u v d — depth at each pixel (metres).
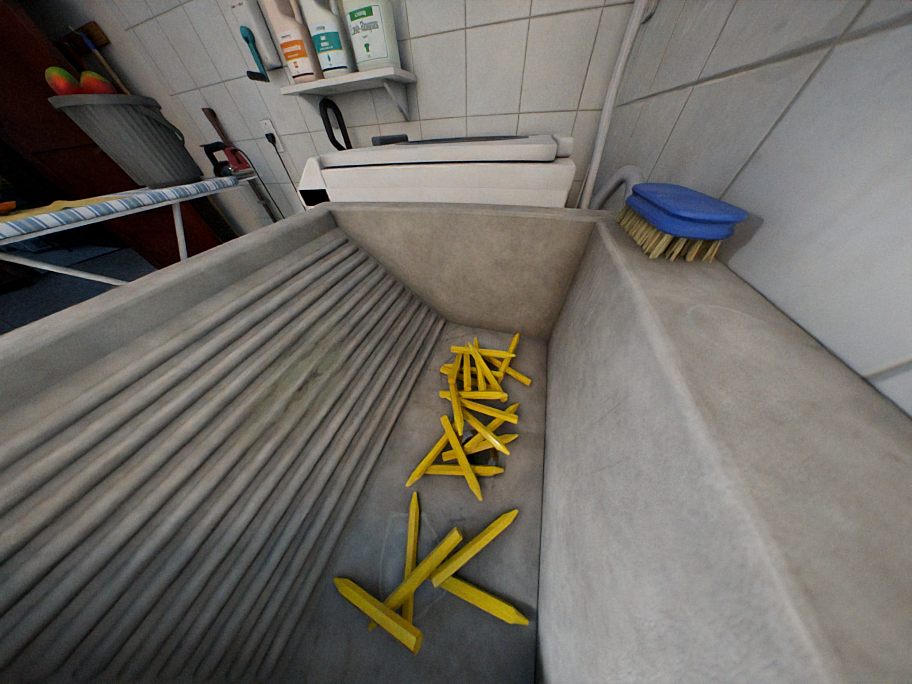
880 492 0.062
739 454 0.073
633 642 0.087
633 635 0.088
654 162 0.318
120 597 0.138
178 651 0.142
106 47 0.881
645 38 0.423
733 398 0.088
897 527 0.056
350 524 0.244
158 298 0.195
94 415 0.158
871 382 0.092
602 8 0.504
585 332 0.233
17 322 1.671
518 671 0.170
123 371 0.172
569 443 0.214
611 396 0.153
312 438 0.251
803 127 0.135
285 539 0.200
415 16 0.598
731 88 0.197
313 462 0.239
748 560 0.058
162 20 0.755
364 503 0.261
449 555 0.225
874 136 0.103
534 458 0.291
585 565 0.137
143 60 0.880
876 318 0.094
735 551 0.061
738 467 0.070
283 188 1.166
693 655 0.065
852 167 0.110
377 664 0.174
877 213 0.099
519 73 0.627
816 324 0.115
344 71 0.655
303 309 0.295
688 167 0.242
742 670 0.053
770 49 0.164
